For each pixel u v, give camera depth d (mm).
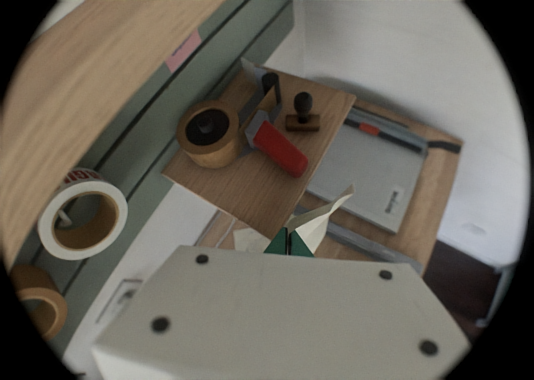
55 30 82
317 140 393
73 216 299
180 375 58
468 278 1274
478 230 1071
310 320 77
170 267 104
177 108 386
